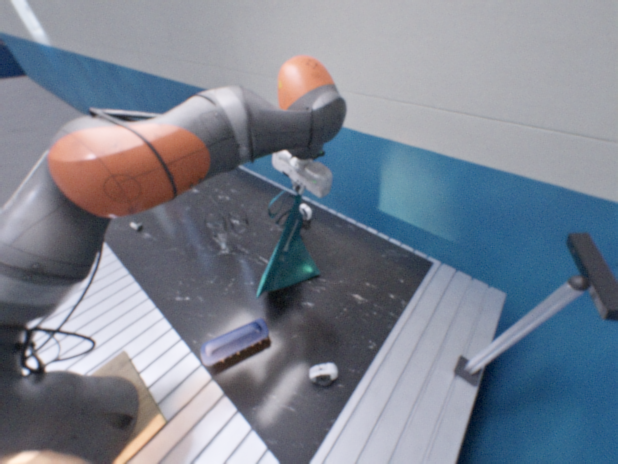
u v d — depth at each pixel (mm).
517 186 868
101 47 2691
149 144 317
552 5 623
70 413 483
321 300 884
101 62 2930
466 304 871
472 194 979
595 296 363
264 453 592
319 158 1421
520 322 525
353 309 857
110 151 295
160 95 2353
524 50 692
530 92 727
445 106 885
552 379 791
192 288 926
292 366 721
